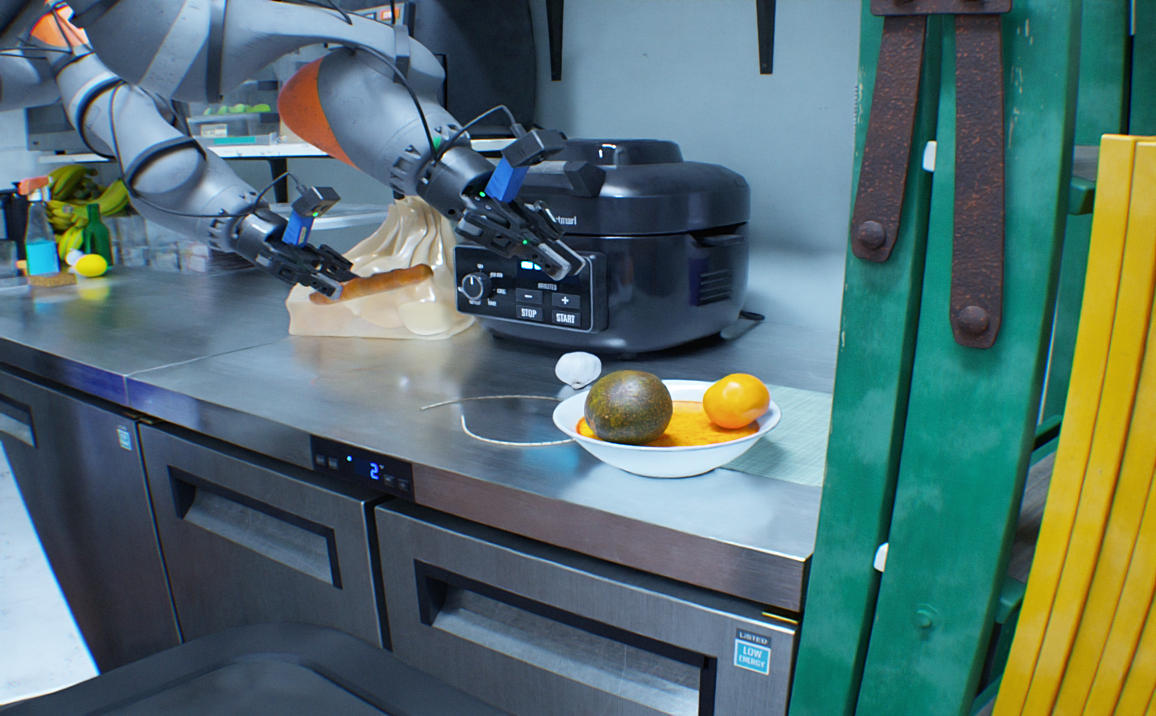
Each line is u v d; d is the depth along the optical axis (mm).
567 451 924
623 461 821
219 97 870
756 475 855
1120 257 468
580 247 1216
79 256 2279
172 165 1115
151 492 1252
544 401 1092
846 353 593
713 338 1403
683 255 1239
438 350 1342
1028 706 550
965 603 559
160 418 1176
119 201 2321
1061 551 520
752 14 1490
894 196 541
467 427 999
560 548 865
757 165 1552
